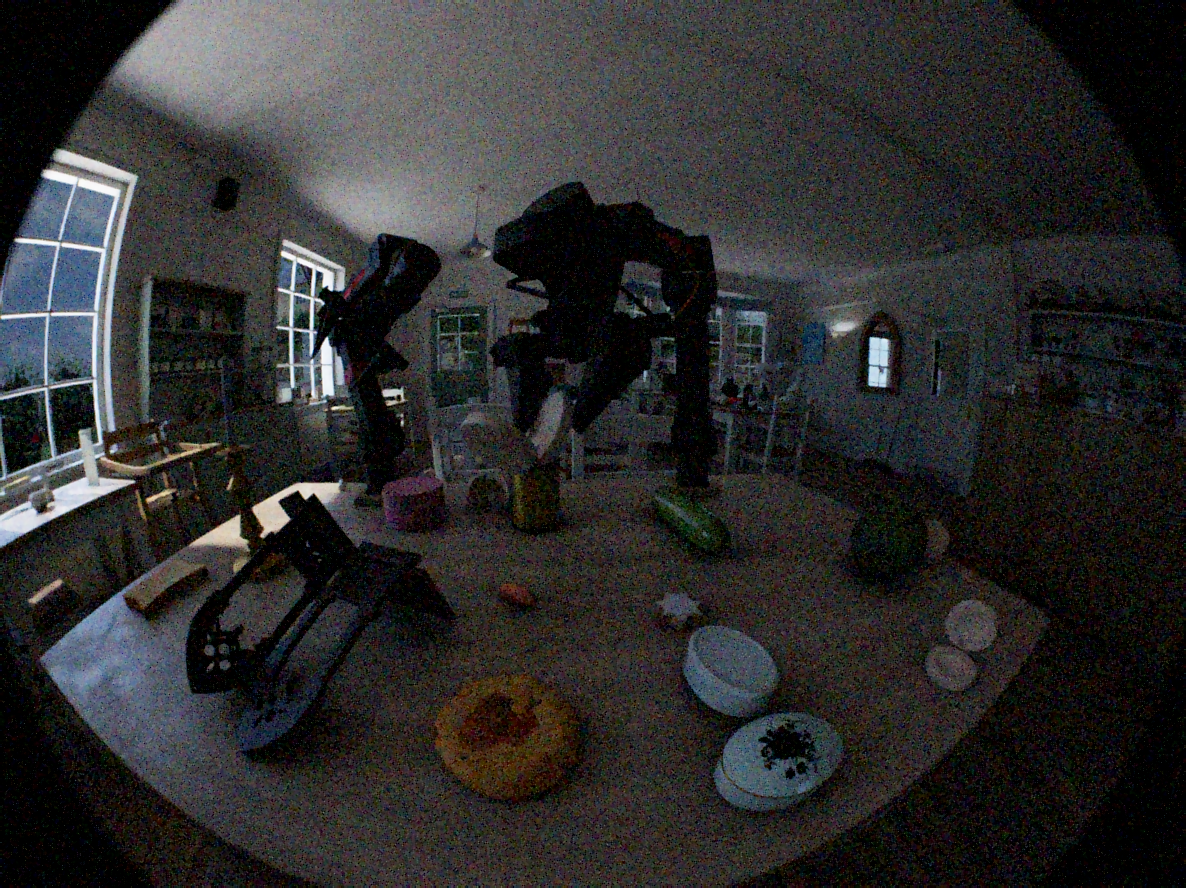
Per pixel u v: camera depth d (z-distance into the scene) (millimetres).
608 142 1941
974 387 2343
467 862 91
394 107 1263
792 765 122
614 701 214
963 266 2153
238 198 1304
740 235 3465
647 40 924
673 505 494
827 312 4647
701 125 1636
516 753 151
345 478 3075
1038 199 703
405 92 1157
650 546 455
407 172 2066
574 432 903
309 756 124
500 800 133
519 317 4864
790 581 354
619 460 1658
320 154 1466
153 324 845
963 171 1042
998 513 1227
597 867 96
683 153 2012
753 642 225
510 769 140
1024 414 1038
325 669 166
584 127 1759
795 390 2821
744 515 554
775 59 896
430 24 697
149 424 785
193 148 661
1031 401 973
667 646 270
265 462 1873
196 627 133
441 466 1303
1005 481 1188
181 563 245
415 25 677
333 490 617
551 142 1934
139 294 718
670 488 537
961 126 690
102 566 443
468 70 1100
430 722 180
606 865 97
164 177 563
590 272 277
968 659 163
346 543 287
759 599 327
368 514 516
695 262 483
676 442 637
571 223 246
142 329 781
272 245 1885
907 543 281
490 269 4627
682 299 536
